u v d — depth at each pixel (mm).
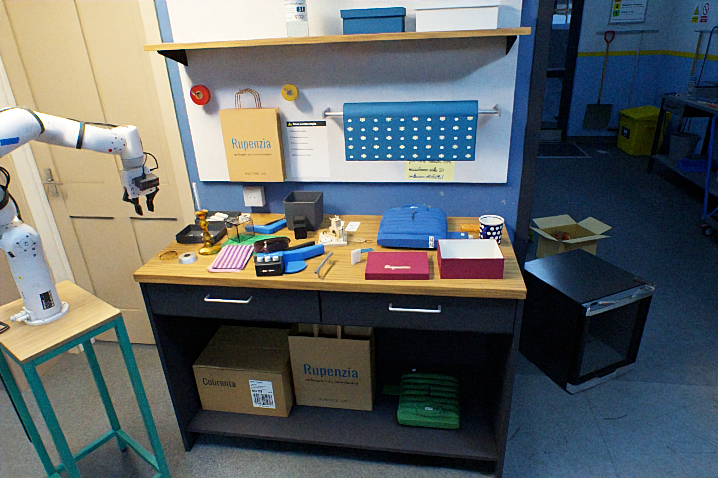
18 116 1223
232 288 1607
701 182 4287
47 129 1333
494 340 1960
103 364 2570
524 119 1782
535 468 1856
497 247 1549
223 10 1766
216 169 2045
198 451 2002
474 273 1481
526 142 1808
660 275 3205
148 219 2375
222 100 1912
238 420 2000
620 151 6259
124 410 2242
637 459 1871
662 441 1945
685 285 3071
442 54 1713
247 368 1937
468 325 1523
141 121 2158
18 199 2283
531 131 1788
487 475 1837
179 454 1991
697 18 5372
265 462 1937
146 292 1673
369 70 1776
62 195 2379
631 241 3715
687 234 3790
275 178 1937
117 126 1564
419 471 1868
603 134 6716
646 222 4048
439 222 1761
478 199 1940
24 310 1430
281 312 1617
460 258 1465
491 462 1891
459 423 1888
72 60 2073
